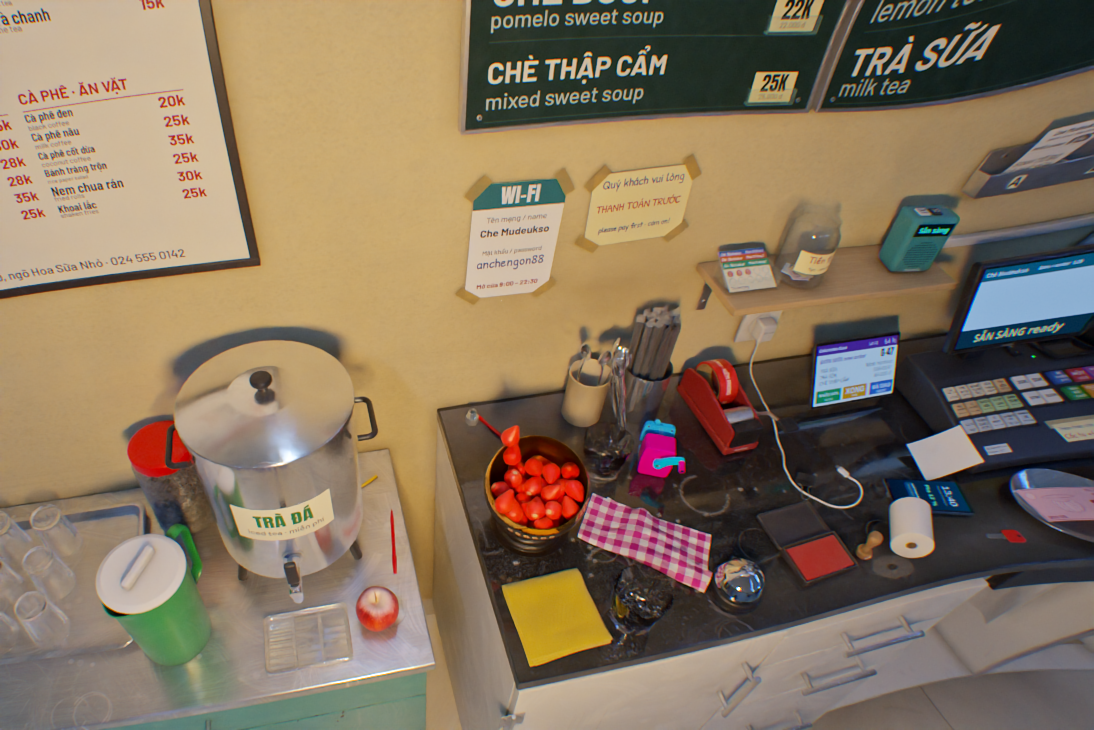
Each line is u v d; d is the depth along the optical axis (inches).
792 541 44.92
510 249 43.74
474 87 35.20
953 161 45.51
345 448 39.23
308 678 43.00
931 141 43.88
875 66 38.25
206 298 42.12
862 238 49.26
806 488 48.02
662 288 49.07
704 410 51.38
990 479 48.31
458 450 50.51
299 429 36.76
